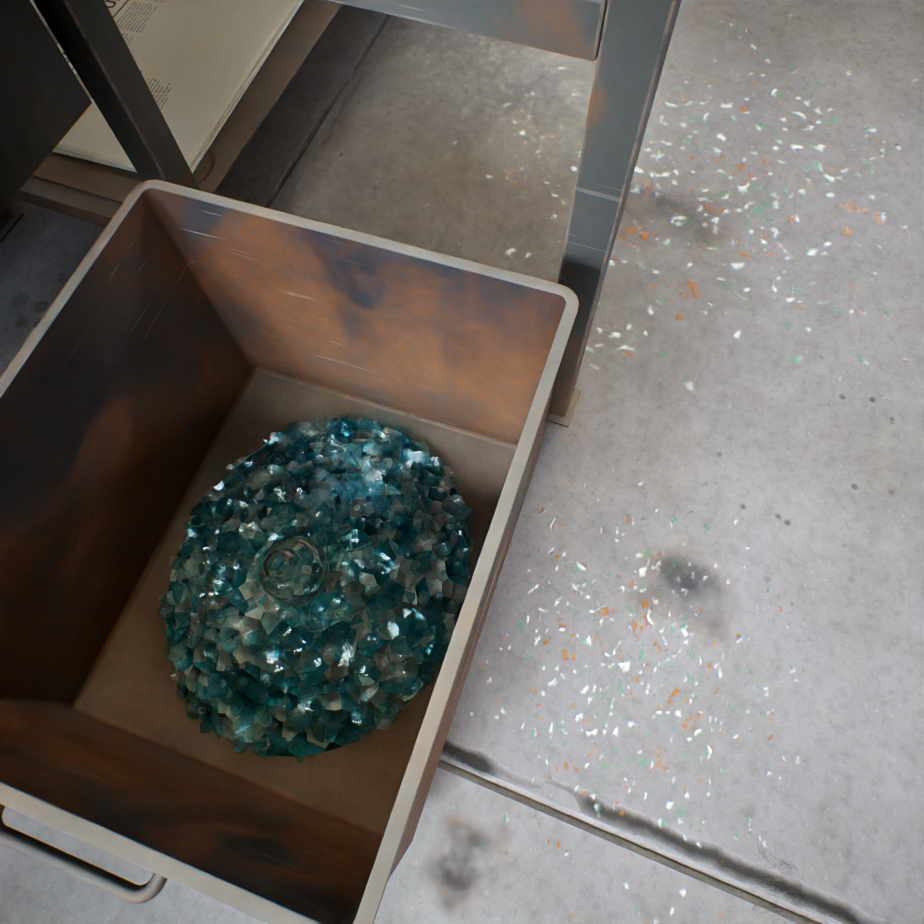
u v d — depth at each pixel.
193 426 0.734
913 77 1.040
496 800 0.661
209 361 0.726
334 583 0.653
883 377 0.834
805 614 0.723
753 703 0.689
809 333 0.862
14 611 0.557
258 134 1.035
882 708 0.683
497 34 0.408
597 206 0.500
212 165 0.837
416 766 0.375
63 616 0.619
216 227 0.576
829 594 0.730
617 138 0.441
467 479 0.759
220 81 0.883
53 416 0.534
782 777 0.661
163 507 0.725
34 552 0.559
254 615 0.646
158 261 0.599
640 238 0.932
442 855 0.644
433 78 1.072
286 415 0.799
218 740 0.658
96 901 0.637
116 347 0.580
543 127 1.022
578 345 0.670
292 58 0.912
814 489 0.778
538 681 0.704
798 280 0.895
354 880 0.448
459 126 1.028
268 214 0.539
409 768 0.375
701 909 0.620
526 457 0.448
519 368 0.617
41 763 0.445
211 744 0.657
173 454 0.713
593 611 0.730
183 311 0.656
